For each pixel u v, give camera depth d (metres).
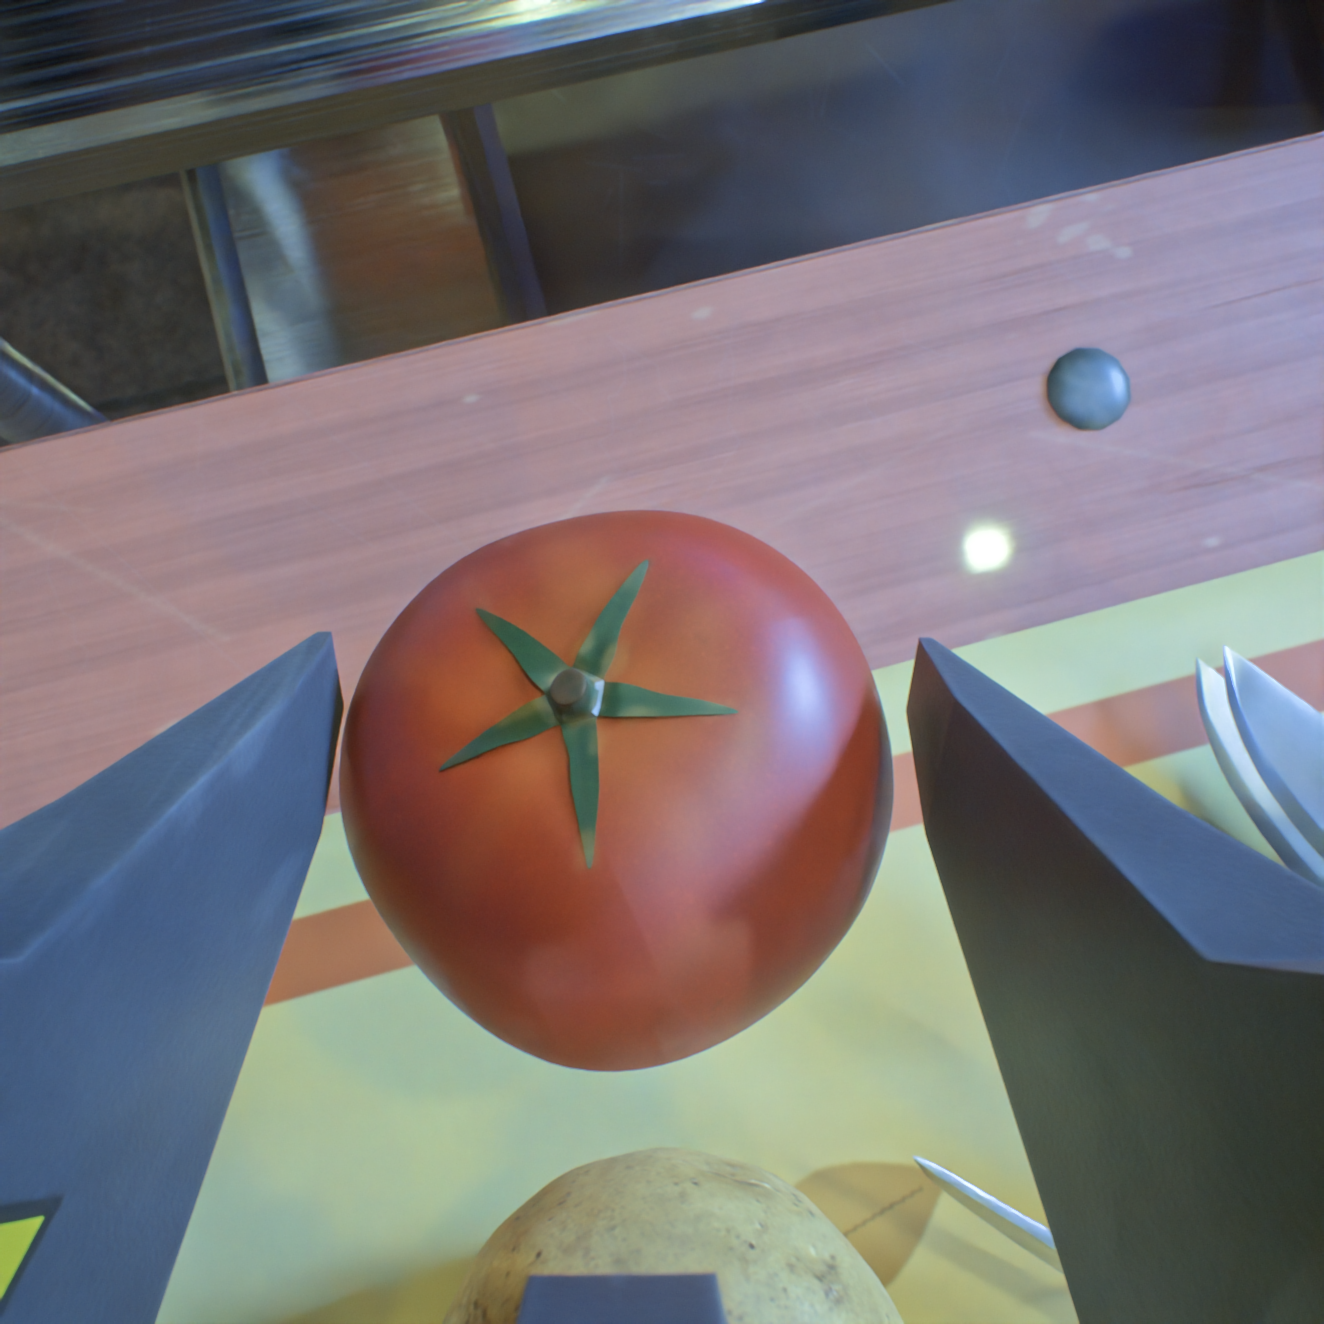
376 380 0.215
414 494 0.213
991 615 0.216
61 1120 0.078
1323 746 0.177
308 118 0.229
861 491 0.217
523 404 0.216
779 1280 0.146
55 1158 0.078
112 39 0.230
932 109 0.561
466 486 0.213
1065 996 0.094
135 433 0.211
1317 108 0.572
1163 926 0.079
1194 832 0.089
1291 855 0.202
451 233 0.563
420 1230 0.198
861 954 0.207
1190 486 0.220
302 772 0.113
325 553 0.210
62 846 0.084
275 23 0.232
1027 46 0.568
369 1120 0.199
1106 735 0.214
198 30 0.231
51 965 0.075
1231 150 0.567
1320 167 0.229
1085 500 0.219
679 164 0.551
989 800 0.105
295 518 0.211
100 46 0.230
